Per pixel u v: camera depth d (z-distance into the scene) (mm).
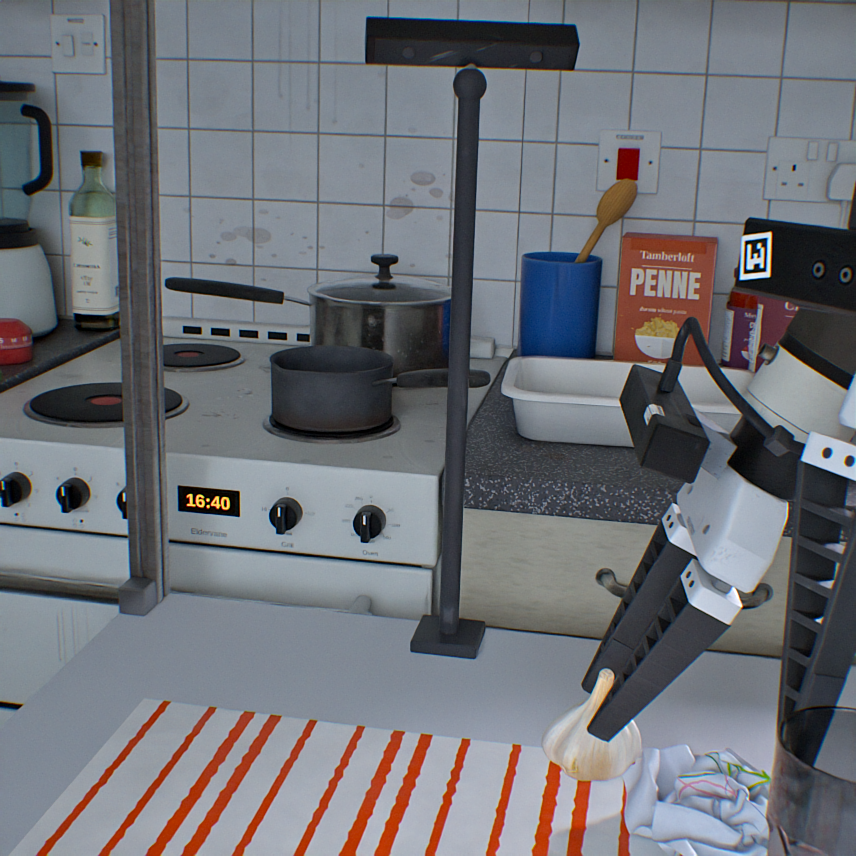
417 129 1752
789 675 461
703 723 989
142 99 1050
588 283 1649
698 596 652
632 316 1655
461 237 1010
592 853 814
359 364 1467
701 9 1639
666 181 1707
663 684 687
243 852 803
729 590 658
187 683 1028
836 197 1635
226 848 807
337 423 1354
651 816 837
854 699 1034
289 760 915
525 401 1329
